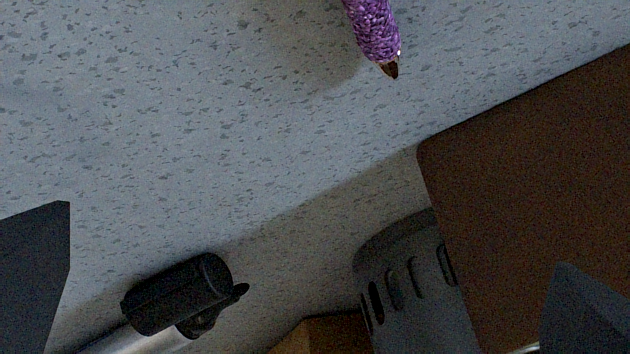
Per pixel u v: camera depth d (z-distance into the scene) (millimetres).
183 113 301
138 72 276
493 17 296
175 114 300
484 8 291
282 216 387
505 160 340
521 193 335
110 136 302
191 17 260
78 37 255
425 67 312
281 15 269
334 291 481
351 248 436
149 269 401
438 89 327
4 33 247
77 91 277
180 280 390
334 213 397
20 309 115
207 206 362
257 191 362
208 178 343
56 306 130
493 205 339
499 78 331
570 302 123
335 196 382
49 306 126
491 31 303
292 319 503
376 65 286
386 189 389
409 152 364
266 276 440
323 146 343
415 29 291
